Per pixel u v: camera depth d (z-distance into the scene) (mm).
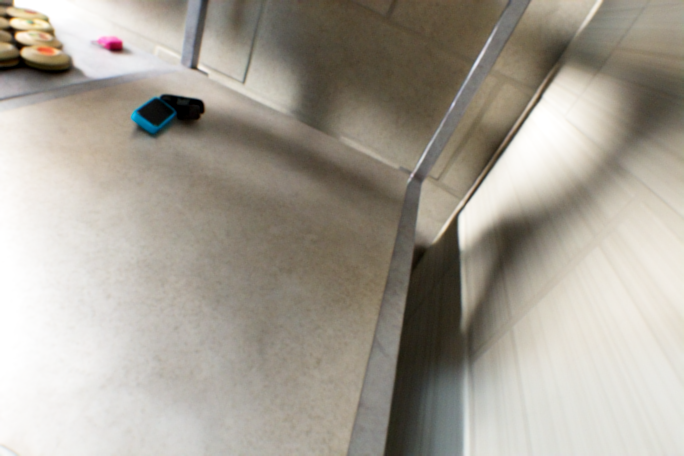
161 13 697
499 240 435
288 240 364
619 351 194
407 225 486
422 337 524
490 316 362
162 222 317
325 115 703
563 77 484
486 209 537
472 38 567
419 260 800
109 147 371
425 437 360
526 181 442
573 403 207
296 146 540
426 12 568
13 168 298
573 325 240
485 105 610
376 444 237
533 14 527
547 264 309
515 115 603
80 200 300
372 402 261
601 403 189
